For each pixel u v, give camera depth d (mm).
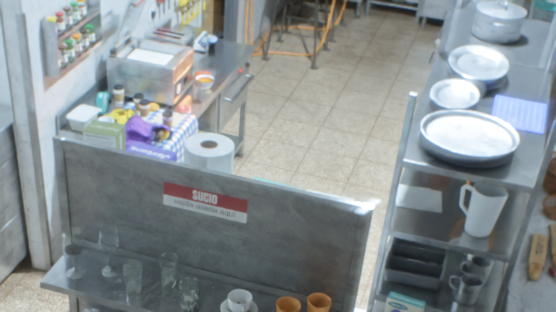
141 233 2940
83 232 3027
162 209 2844
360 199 5951
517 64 3933
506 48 4080
